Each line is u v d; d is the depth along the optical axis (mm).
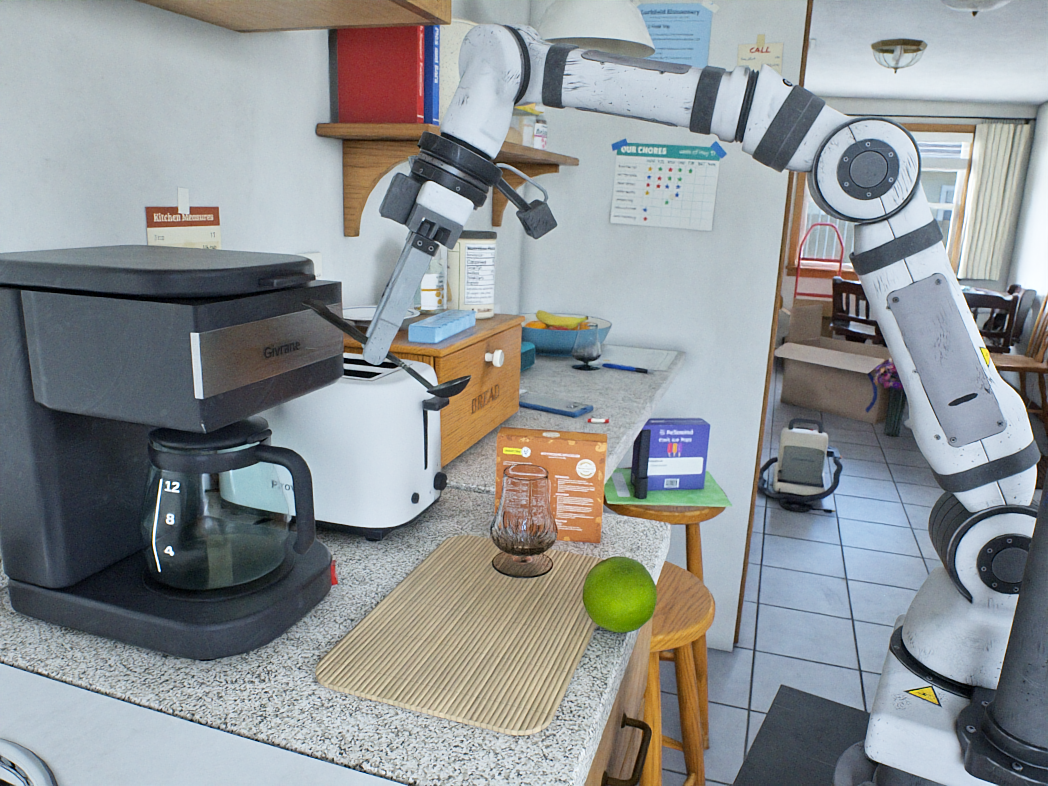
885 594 2734
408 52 1178
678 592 1429
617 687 703
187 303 576
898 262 538
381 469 888
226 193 1042
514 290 2231
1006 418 538
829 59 4870
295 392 697
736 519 2247
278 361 666
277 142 1133
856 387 4989
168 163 937
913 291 539
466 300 1343
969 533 557
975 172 6153
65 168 802
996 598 560
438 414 982
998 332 5156
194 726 587
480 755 571
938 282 534
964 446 549
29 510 673
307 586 731
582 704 634
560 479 918
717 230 2076
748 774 740
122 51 851
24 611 708
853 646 2399
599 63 561
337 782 538
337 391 875
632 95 560
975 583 561
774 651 2359
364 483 892
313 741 577
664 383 1792
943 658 579
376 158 1281
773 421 4903
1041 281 5512
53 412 657
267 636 682
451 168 584
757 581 2800
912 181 518
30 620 717
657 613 1353
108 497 725
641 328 2202
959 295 540
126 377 602
